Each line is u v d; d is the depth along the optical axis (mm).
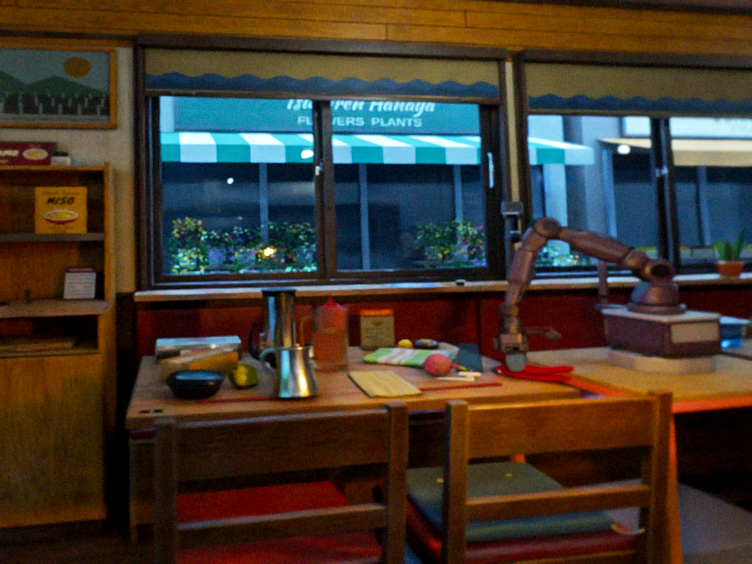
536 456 2060
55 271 2260
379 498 1352
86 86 2337
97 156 2334
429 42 2598
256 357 1658
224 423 931
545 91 2643
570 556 1082
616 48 2743
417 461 1990
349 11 2543
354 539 1114
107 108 2345
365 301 2447
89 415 1862
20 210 2254
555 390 1384
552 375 1473
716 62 2747
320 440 963
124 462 2274
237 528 948
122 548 1802
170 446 912
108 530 1918
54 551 1791
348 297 2437
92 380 1870
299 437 955
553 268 2693
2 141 2243
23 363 1840
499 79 2612
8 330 2219
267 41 2407
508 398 1354
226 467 935
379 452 985
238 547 1091
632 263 1574
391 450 986
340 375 1579
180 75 2383
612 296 2591
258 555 1062
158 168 2435
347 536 1125
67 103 2321
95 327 2270
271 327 1628
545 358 1696
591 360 1657
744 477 2218
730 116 2780
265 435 943
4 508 1805
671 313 1523
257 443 942
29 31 2312
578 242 1599
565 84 2661
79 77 2335
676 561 1237
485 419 997
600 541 1096
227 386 1476
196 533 936
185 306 2328
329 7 2529
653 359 1489
